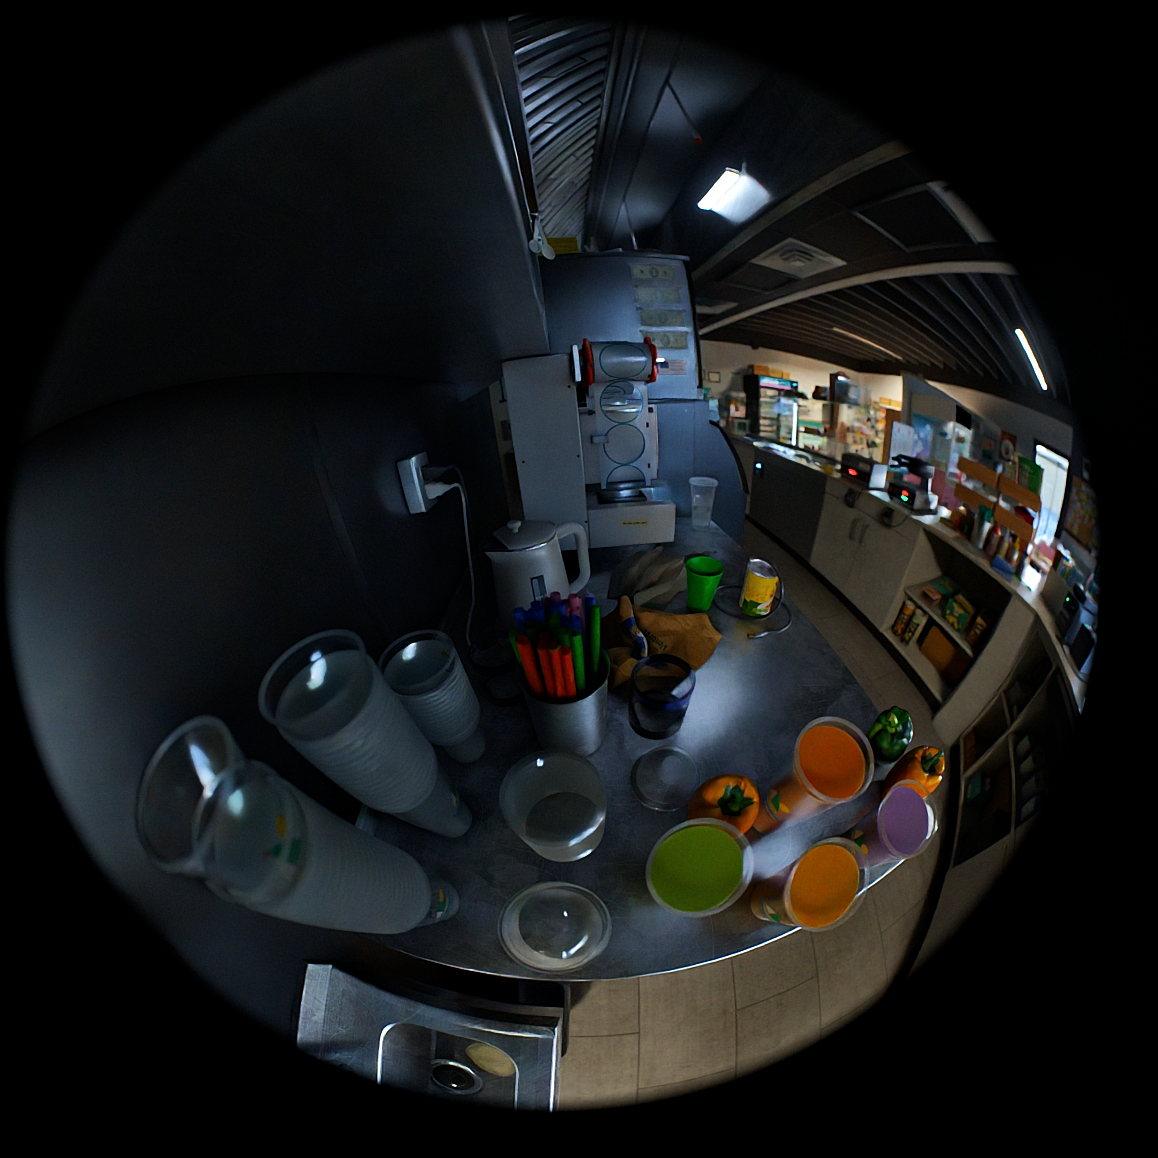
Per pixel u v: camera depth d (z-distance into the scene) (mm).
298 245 65
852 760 160
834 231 554
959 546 589
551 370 628
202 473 160
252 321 107
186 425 130
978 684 379
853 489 1381
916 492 907
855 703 325
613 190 792
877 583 1241
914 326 1519
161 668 103
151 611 103
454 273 167
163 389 91
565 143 340
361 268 117
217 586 181
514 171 171
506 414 1739
